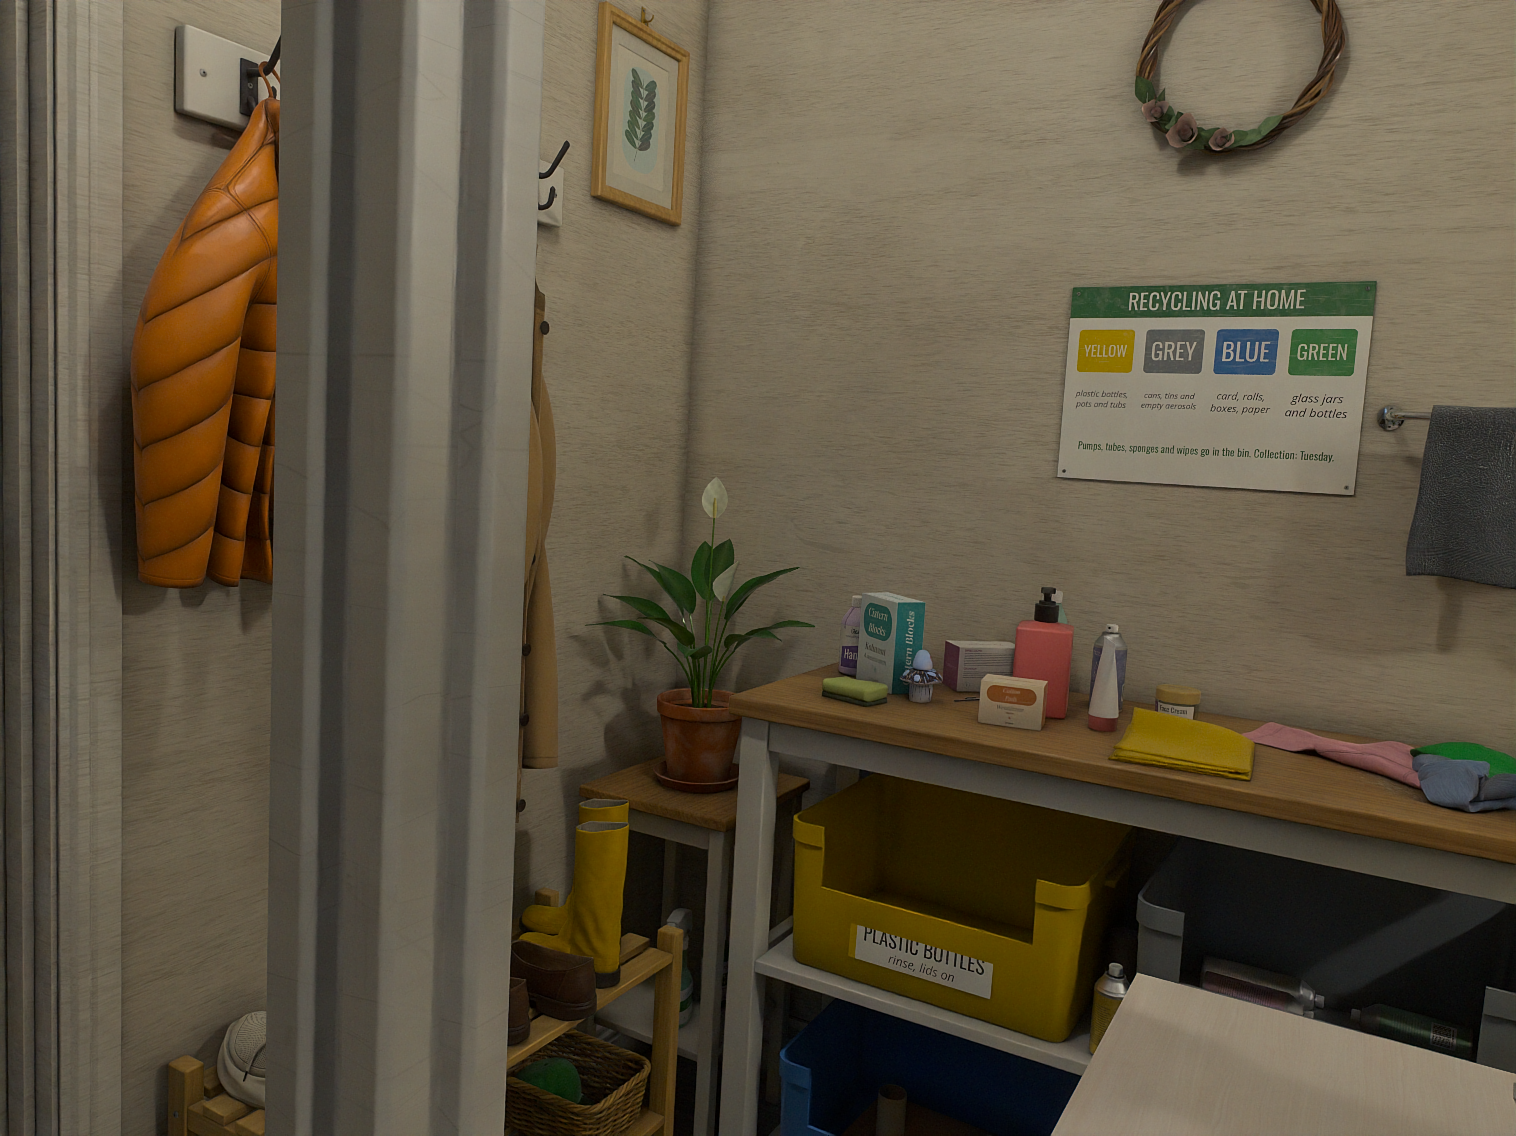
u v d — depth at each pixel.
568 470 1.829
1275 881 1.612
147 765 1.246
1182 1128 0.655
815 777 2.031
